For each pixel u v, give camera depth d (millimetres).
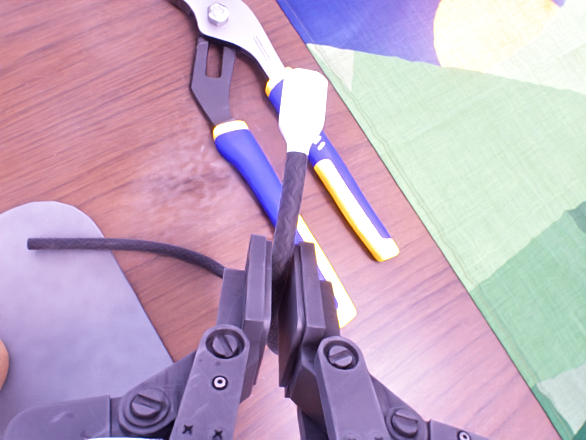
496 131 305
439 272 271
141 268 237
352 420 91
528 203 295
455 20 323
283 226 130
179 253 236
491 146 301
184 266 242
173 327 233
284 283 139
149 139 256
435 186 284
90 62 261
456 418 250
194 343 233
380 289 260
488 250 280
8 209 231
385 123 288
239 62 280
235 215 255
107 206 242
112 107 257
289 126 129
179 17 280
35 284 222
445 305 266
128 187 247
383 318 256
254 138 269
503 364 264
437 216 279
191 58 274
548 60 331
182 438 80
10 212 228
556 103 322
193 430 81
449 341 261
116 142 252
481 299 270
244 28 270
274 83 261
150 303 234
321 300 117
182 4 272
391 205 276
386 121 289
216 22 263
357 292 257
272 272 135
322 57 292
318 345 112
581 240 296
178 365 99
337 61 293
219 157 262
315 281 123
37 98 249
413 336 257
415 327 259
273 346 161
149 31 273
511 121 309
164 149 256
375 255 255
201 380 91
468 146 297
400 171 282
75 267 228
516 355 265
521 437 254
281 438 229
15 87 248
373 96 292
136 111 259
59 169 242
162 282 238
